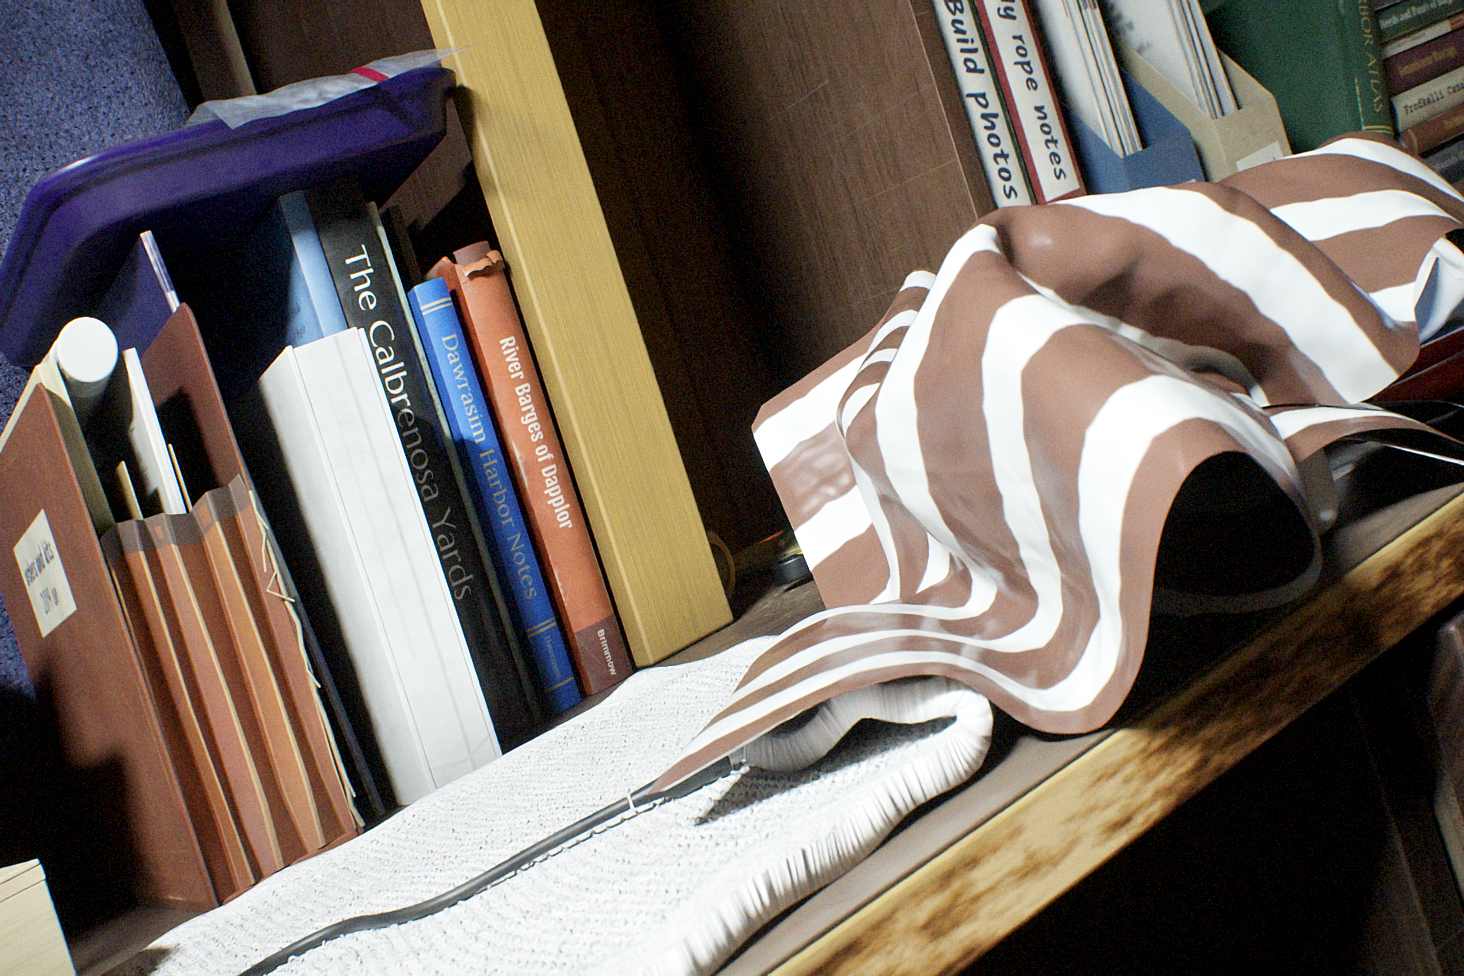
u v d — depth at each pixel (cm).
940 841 34.2
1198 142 132.8
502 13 87.1
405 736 73.1
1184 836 53.4
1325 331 44.0
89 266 78.8
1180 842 53.6
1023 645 43.2
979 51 117.9
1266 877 50.9
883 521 55.1
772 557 107.9
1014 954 62.8
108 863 88.9
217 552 71.9
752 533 137.7
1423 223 47.8
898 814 36.0
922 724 42.8
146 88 101.3
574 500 86.5
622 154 136.6
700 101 137.1
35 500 76.9
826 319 131.1
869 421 43.9
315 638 76.1
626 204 136.0
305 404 71.9
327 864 63.6
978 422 40.3
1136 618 35.4
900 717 40.2
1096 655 38.5
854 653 43.0
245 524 72.8
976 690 38.4
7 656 95.4
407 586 73.0
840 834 35.0
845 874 34.9
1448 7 153.2
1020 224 43.8
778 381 139.0
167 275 75.1
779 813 39.9
